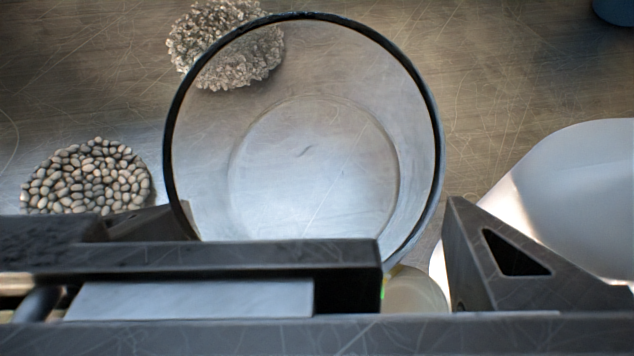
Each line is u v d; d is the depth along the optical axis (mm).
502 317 60
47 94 330
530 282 96
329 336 59
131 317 66
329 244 74
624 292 93
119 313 66
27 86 333
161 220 113
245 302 67
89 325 62
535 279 97
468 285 109
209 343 59
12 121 315
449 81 351
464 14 396
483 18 394
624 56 373
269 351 57
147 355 58
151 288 70
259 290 69
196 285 71
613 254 136
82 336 60
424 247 273
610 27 393
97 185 275
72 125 315
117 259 73
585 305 90
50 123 315
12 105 323
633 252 133
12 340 60
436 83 349
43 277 72
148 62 351
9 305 78
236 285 70
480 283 99
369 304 75
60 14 379
